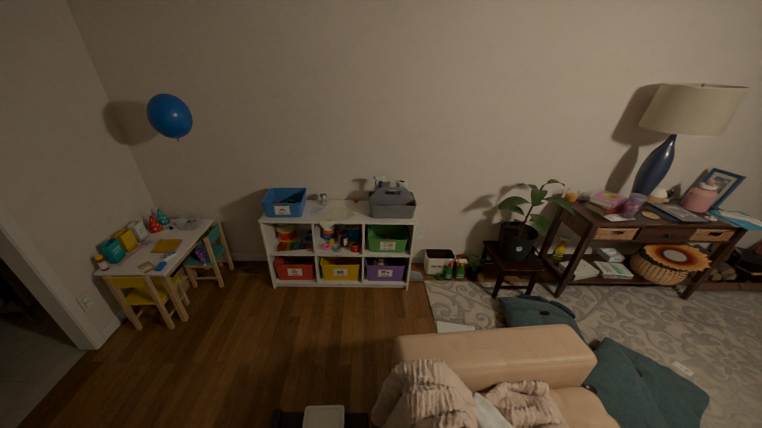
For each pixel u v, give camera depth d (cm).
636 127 205.0
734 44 177.8
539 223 196.5
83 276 181.5
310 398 165.6
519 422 112.7
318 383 173.1
